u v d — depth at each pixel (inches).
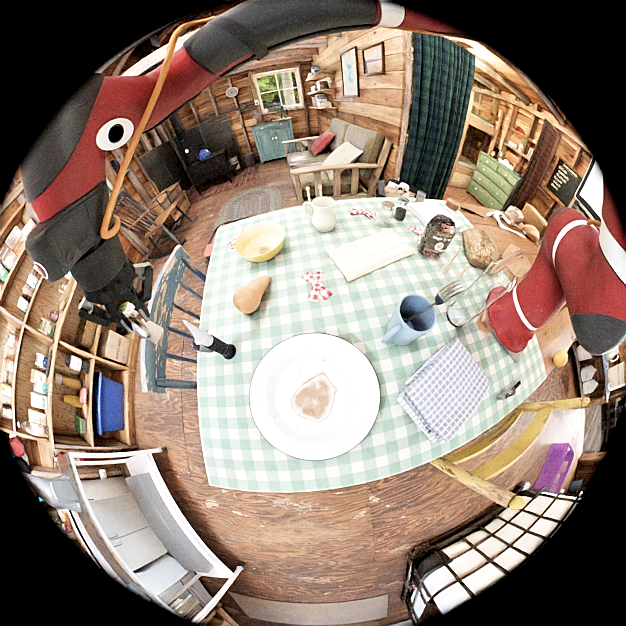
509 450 6.80
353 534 23.26
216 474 11.30
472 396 9.51
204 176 87.12
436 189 48.60
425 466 29.39
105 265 4.26
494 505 15.09
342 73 29.52
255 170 102.33
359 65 19.72
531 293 8.43
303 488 10.59
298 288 18.20
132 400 42.33
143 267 6.92
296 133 101.23
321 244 20.47
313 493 30.40
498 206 54.82
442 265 17.68
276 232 20.37
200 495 29.93
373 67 16.67
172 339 51.57
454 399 9.95
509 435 25.50
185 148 66.53
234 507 28.76
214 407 14.07
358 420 12.09
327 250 19.96
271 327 16.76
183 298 58.19
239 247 19.47
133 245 66.80
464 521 16.59
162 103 2.21
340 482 10.56
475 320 14.50
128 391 41.40
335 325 16.16
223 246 22.66
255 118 75.92
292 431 12.57
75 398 21.61
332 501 28.94
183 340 50.90
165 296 15.91
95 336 33.28
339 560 18.59
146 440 36.99
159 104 2.14
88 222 2.59
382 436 11.82
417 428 11.59
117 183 2.90
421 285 16.88
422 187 47.93
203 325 17.72
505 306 12.13
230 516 27.23
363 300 16.88
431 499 24.38
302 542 23.09
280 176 90.87
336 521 25.96
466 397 9.63
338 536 23.43
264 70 42.34
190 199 99.07
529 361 11.09
